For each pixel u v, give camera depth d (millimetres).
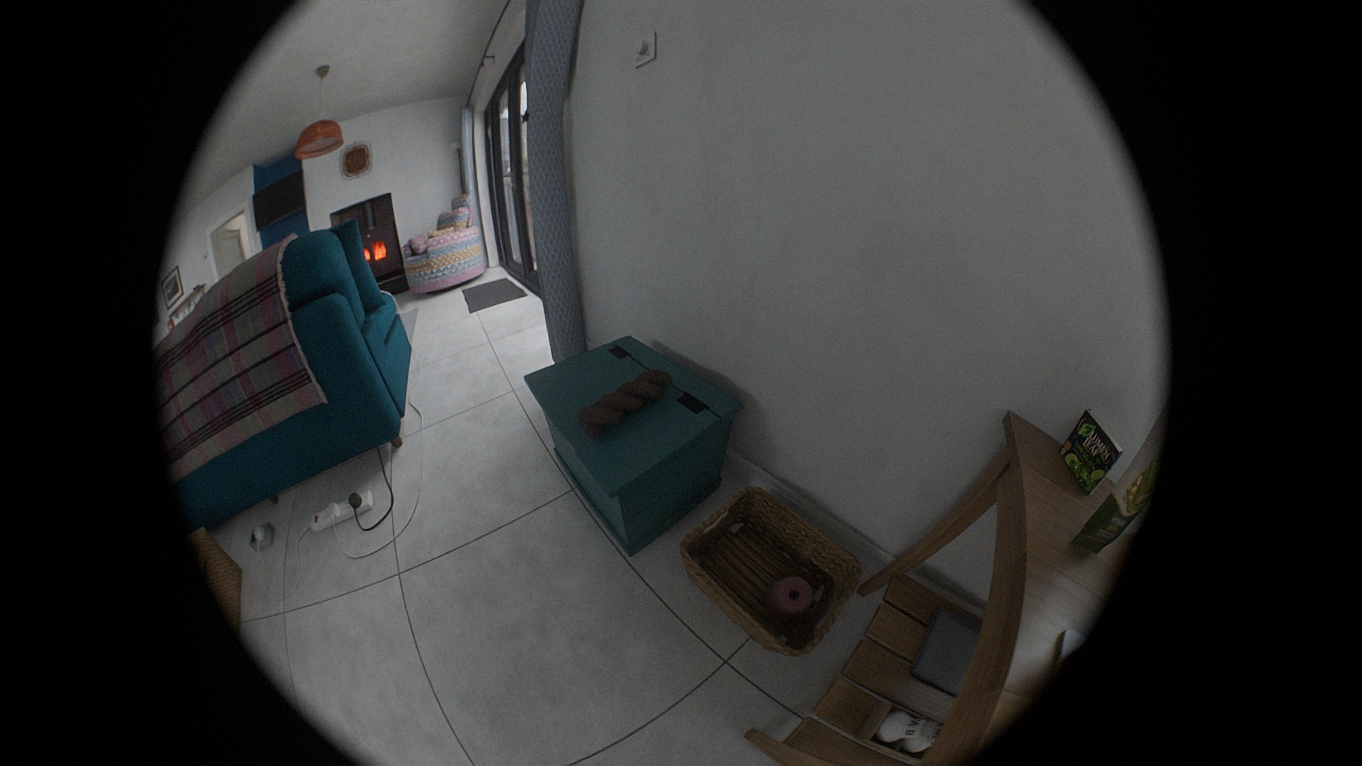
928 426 348
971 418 281
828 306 446
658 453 479
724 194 523
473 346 1488
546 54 607
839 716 153
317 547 346
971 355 268
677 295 745
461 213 2468
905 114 220
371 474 662
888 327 371
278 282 320
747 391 667
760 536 618
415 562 466
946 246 259
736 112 419
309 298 453
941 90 158
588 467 450
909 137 234
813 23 225
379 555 439
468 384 1171
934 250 276
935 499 347
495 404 1061
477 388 1148
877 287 367
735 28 316
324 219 1730
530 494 725
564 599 482
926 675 144
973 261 232
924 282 303
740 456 750
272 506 333
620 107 630
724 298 627
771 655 363
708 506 714
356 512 511
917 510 380
